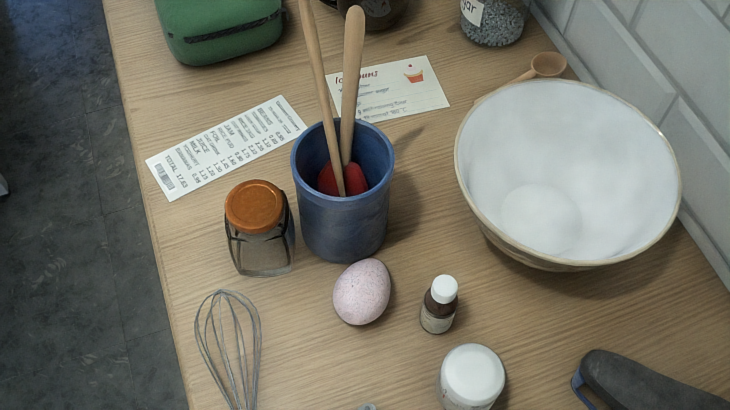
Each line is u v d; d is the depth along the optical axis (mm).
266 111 869
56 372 1599
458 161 685
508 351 696
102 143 1981
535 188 800
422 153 835
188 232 770
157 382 1591
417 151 837
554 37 940
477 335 706
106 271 1750
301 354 692
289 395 669
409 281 739
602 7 818
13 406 1552
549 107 764
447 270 747
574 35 893
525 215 779
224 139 843
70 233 1812
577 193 788
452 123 862
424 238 769
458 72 911
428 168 823
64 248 1786
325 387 674
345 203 633
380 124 860
